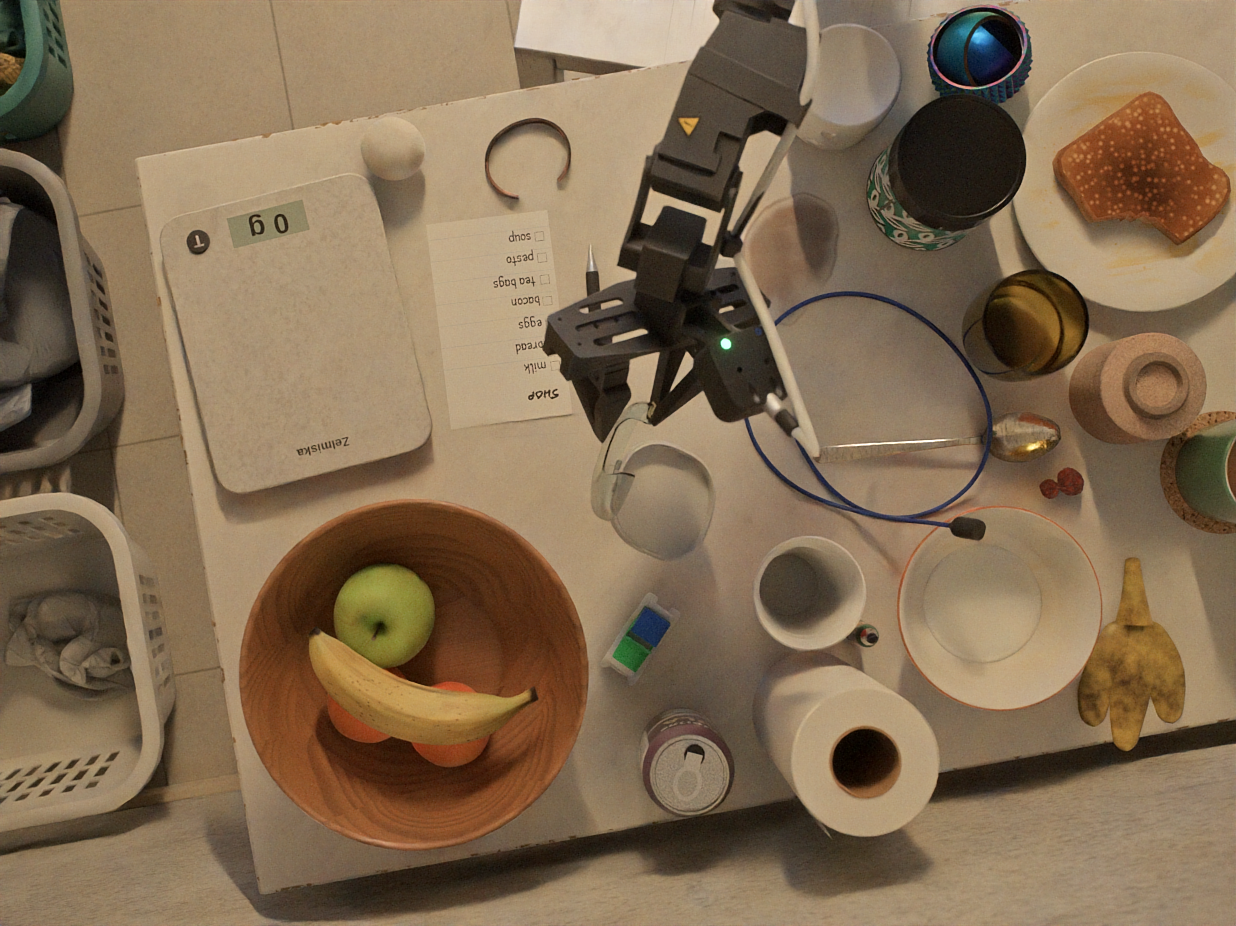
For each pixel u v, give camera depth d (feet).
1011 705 3.551
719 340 2.870
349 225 3.744
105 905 4.293
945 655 3.700
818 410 3.789
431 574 3.723
